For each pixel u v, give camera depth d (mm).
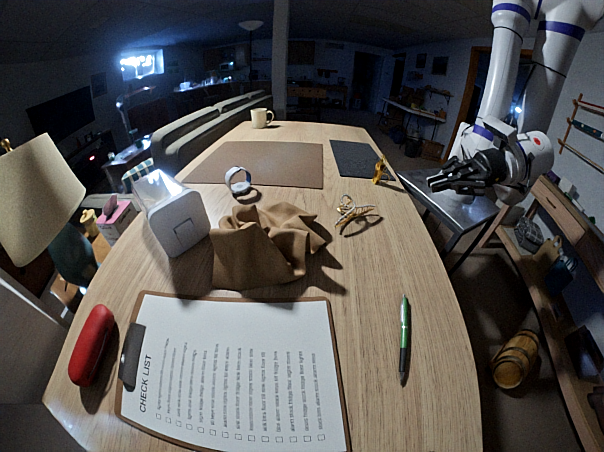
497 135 239
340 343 231
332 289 293
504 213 1123
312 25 2945
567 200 477
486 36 1013
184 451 91
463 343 214
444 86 2430
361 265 330
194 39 2941
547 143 179
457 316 251
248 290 282
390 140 3468
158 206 261
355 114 5279
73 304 281
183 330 217
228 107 1096
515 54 168
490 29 802
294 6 1844
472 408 130
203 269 302
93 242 476
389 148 3070
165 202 269
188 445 99
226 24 2404
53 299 603
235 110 1119
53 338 105
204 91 3816
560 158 671
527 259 909
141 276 272
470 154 392
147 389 139
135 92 2388
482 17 680
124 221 449
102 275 251
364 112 5794
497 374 544
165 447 85
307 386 184
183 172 556
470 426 108
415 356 211
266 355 210
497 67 231
